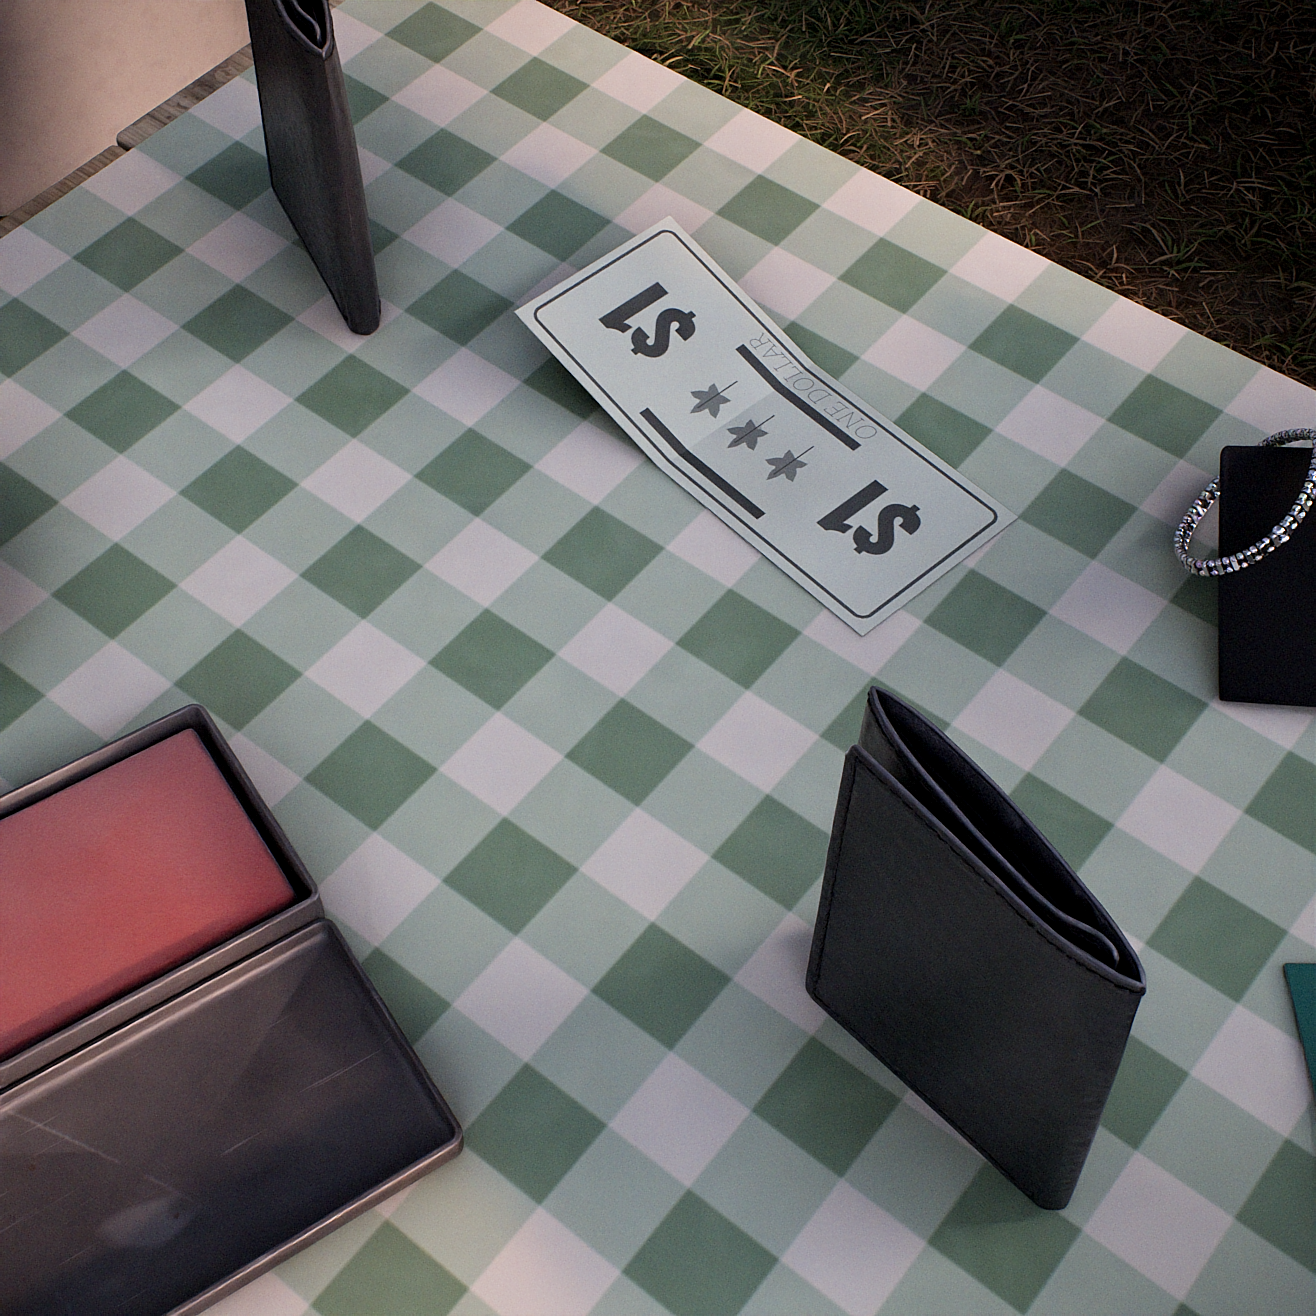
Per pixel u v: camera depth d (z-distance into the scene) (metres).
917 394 0.638
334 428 0.631
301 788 0.552
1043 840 0.417
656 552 0.600
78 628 0.585
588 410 0.635
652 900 0.530
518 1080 0.500
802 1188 0.484
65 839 0.526
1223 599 0.572
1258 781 0.551
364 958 0.521
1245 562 0.569
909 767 0.431
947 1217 0.479
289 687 0.572
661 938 0.523
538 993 0.514
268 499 0.614
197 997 0.508
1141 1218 0.479
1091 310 0.660
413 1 0.759
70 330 0.657
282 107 0.633
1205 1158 0.488
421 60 0.738
